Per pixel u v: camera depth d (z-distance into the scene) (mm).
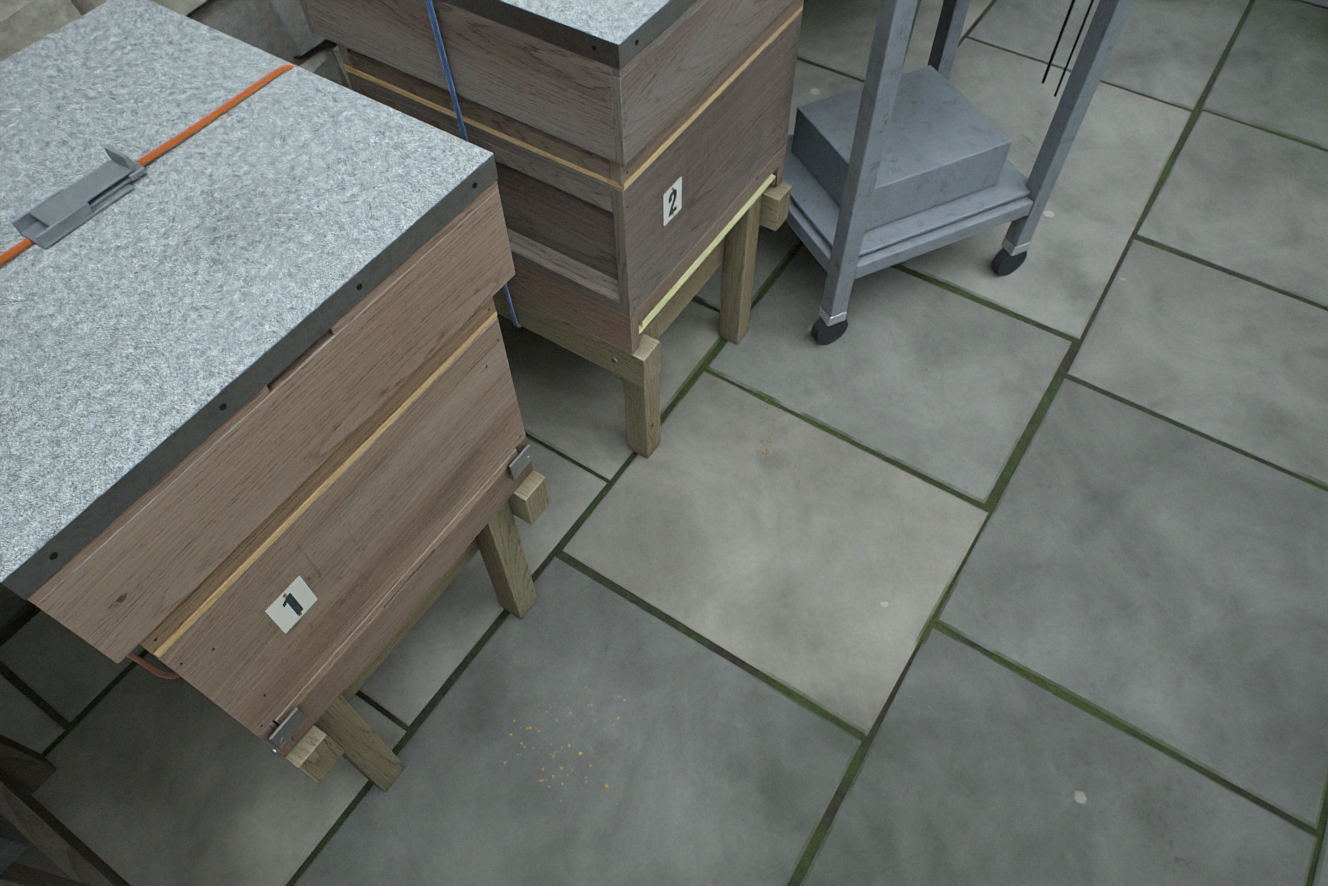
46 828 1071
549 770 1357
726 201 1387
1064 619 1483
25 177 801
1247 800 1324
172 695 1426
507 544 1306
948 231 1693
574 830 1310
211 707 1415
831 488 1626
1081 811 1317
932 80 1764
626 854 1291
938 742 1374
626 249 1173
